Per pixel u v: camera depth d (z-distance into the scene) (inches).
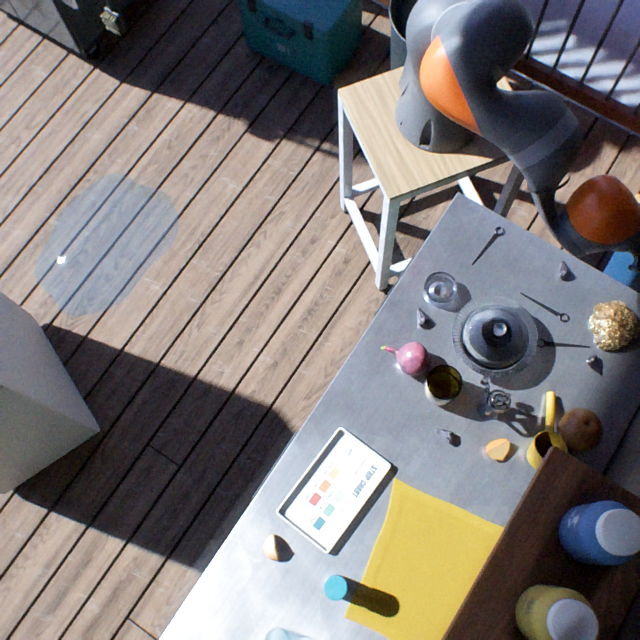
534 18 107.67
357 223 100.83
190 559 92.83
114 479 96.30
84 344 102.30
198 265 105.46
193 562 92.71
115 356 101.66
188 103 114.12
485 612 39.44
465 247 66.74
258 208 107.99
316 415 62.37
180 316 103.12
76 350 102.58
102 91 115.39
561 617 33.81
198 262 105.61
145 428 98.30
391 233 84.53
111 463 96.97
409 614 57.05
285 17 103.76
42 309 104.15
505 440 60.10
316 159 110.24
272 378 99.87
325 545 58.88
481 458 60.78
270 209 107.89
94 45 113.25
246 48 117.01
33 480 96.60
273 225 107.05
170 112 113.72
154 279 105.01
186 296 104.03
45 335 102.19
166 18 119.44
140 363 101.16
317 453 61.36
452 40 48.53
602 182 51.44
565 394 62.21
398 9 100.02
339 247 105.61
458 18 49.14
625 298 64.71
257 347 101.32
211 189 109.24
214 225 107.40
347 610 57.20
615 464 58.70
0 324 82.49
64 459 97.34
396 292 65.60
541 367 63.02
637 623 37.42
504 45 47.78
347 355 100.54
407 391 62.75
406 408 62.30
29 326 96.10
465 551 58.38
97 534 94.16
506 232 67.07
